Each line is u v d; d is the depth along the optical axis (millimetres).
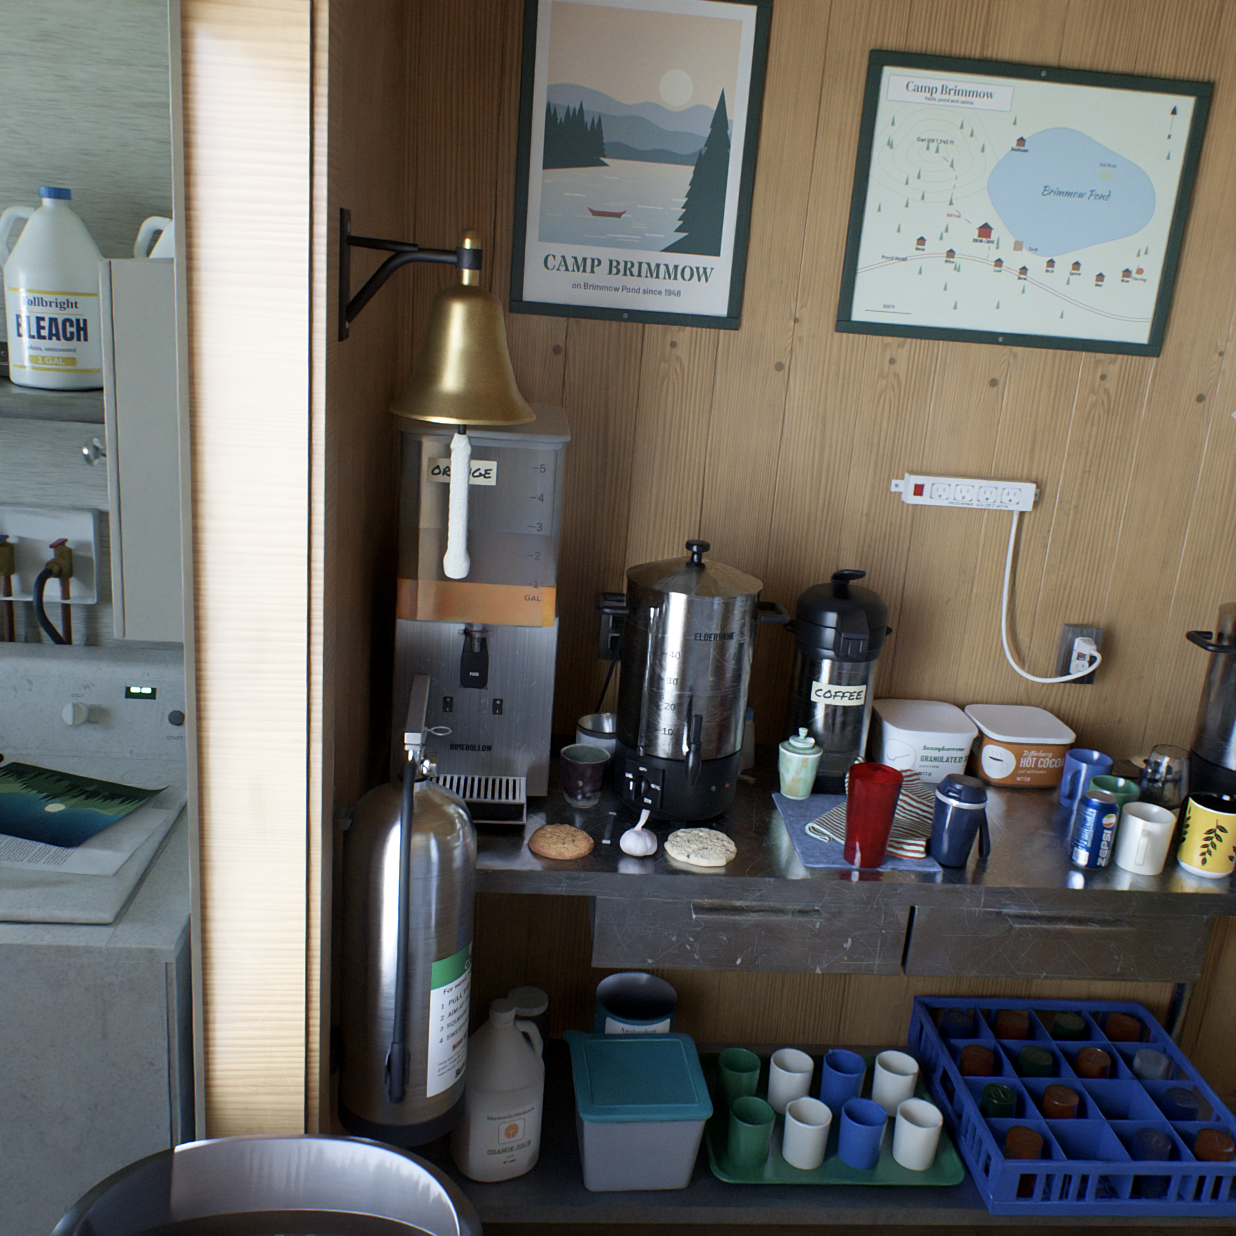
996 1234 2447
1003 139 2139
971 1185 2214
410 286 2139
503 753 2036
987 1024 2620
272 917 1456
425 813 1600
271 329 1263
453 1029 1692
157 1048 1585
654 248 2147
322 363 1292
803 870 1920
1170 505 2365
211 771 1397
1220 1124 2287
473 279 1465
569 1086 2389
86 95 2013
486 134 2077
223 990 1479
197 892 1456
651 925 1900
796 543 2329
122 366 1395
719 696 1957
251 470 1302
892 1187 2193
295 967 1478
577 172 2100
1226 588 2424
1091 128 2145
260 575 1336
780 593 2355
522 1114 2102
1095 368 2276
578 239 2132
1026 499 2302
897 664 2416
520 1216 2088
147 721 2053
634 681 1980
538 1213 2089
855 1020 2649
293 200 1228
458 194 2102
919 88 2104
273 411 1287
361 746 1959
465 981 1696
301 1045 1509
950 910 1934
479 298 1449
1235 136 2174
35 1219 1646
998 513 2343
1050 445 2312
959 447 2299
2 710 2030
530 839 1927
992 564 2372
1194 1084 2403
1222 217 2214
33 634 2265
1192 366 2289
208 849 1424
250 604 1344
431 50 2033
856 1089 2351
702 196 2128
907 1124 2218
